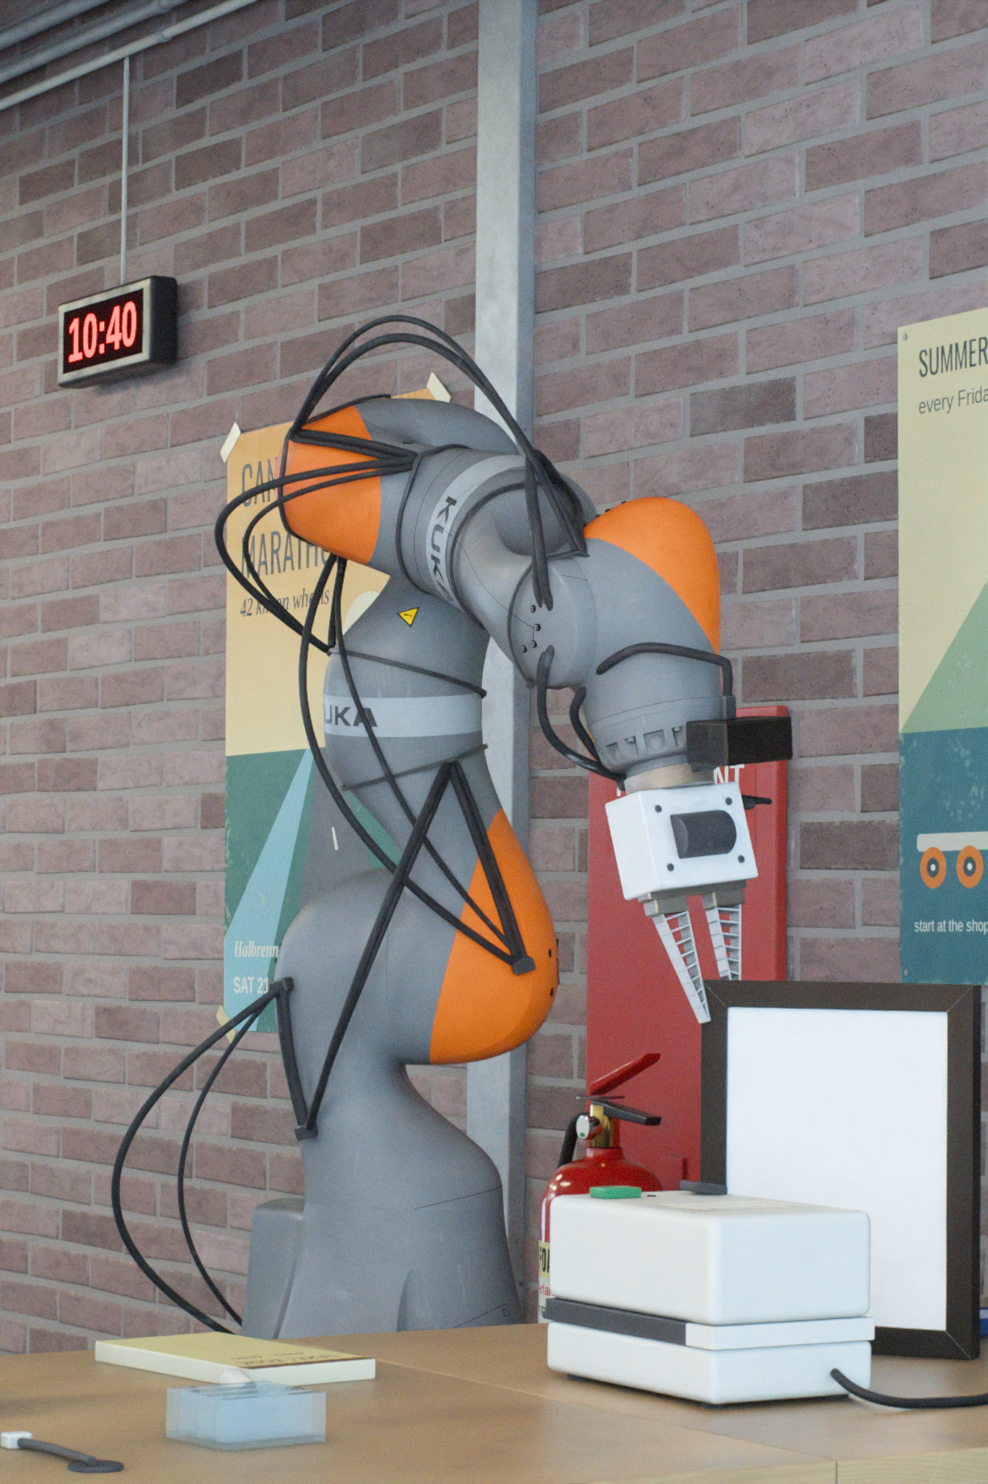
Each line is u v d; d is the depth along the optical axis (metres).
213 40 5.338
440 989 3.103
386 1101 3.129
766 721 2.716
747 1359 2.395
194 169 5.374
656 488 4.330
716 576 2.804
